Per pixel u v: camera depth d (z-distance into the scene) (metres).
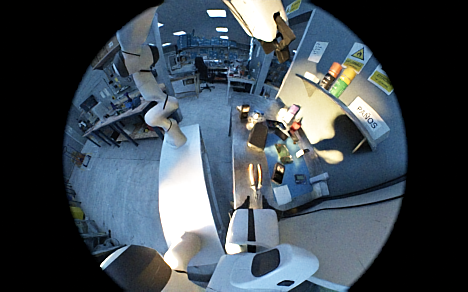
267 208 0.176
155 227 0.712
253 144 0.456
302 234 0.142
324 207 0.263
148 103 0.686
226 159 1.411
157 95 0.276
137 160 1.108
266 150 0.501
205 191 0.519
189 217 0.422
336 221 0.112
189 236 0.334
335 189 0.313
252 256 0.051
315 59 0.252
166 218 0.381
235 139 0.509
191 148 0.651
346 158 0.258
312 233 0.125
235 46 1.970
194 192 0.503
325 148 0.414
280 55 0.089
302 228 0.174
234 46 1.967
